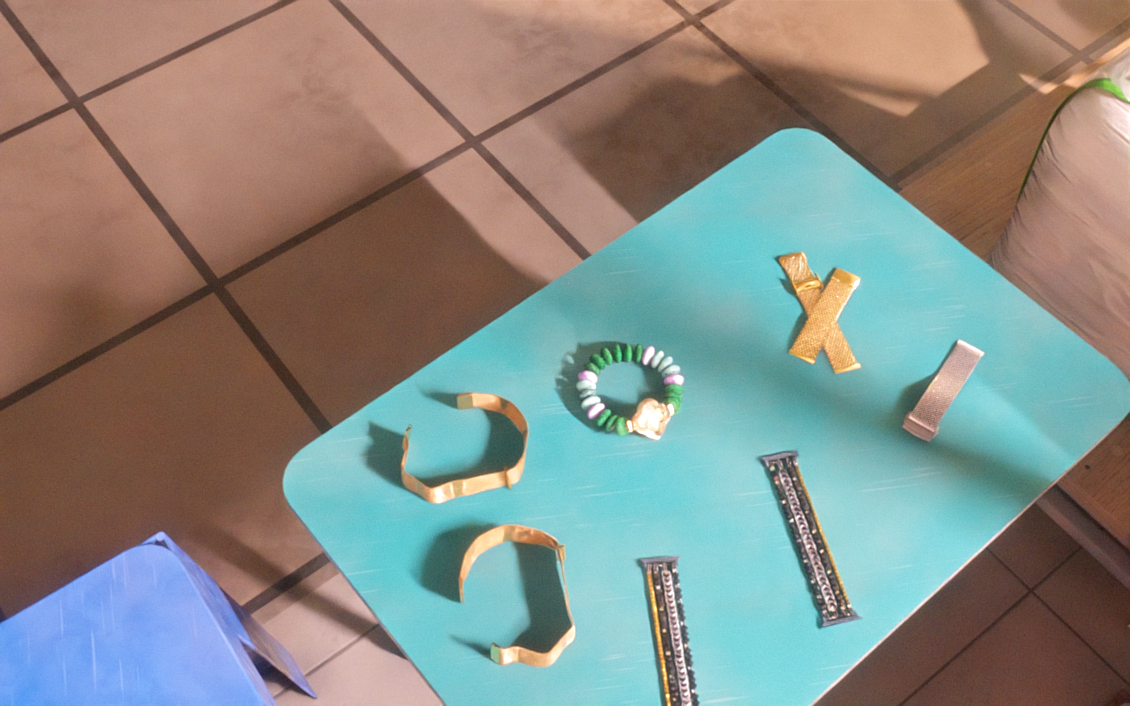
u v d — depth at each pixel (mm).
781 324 1027
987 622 1291
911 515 931
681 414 978
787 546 916
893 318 1031
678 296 1042
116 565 862
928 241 1076
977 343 1017
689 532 922
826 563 905
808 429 971
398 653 1270
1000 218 1412
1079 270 1187
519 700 852
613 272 1056
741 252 1068
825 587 895
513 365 1003
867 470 952
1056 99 1517
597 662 867
